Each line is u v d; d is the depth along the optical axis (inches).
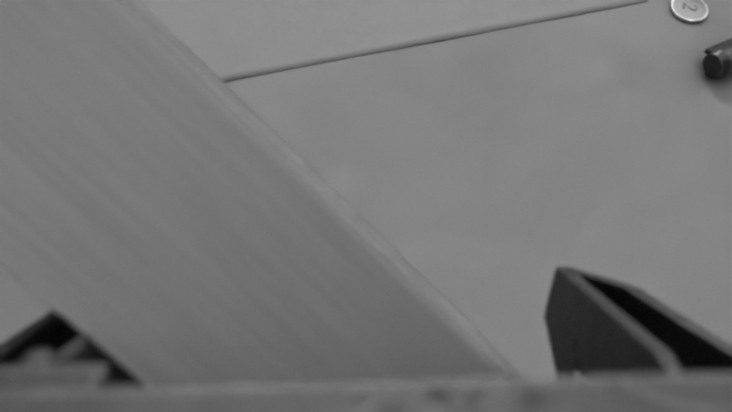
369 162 13.02
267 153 3.36
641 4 15.28
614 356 3.58
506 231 12.27
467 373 3.65
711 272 11.88
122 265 3.32
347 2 15.23
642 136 13.38
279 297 3.46
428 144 13.25
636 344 3.30
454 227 12.30
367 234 3.51
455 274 11.82
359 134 13.36
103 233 3.29
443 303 4.25
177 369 3.42
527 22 14.95
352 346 3.54
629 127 13.50
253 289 3.43
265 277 3.43
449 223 12.34
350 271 3.49
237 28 14.78
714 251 12.09
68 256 3.28
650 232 12.28
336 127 13.44
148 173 3.29
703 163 13.06
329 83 14.03
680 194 12.70
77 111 3.21
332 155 13.10
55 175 3.23
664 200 12.63
